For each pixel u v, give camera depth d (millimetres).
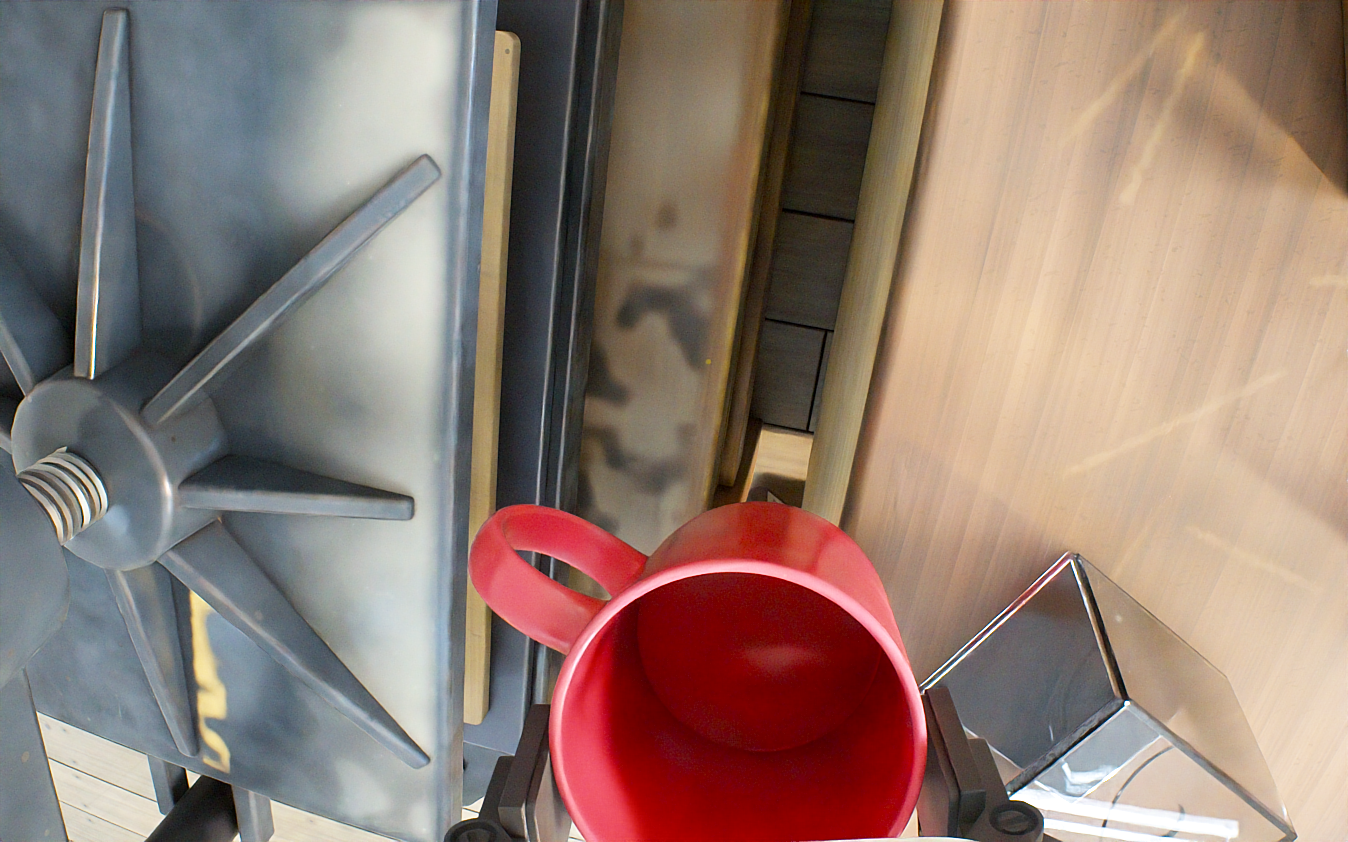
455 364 392
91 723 540
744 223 519
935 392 285
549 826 199
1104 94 244
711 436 570
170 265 405
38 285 426
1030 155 254
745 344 1011
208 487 405
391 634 454
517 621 218
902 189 347
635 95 506
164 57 369
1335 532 271
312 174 375
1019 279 267
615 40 456
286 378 413
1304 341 254
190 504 405
